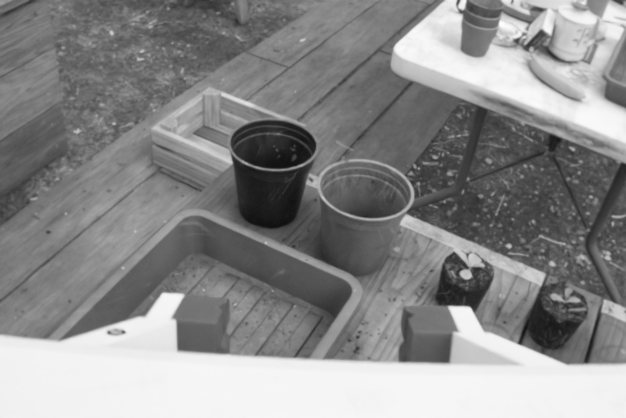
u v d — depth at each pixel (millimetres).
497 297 786
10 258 1805
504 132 2552
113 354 91
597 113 1273
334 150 2342
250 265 766
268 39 2942
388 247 777
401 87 2724
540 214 2191
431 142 2450
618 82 1273
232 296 748
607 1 1543
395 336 728
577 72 1402
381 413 79
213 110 2299
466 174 1546
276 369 89
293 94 2600
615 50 1394
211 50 2814
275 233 834
